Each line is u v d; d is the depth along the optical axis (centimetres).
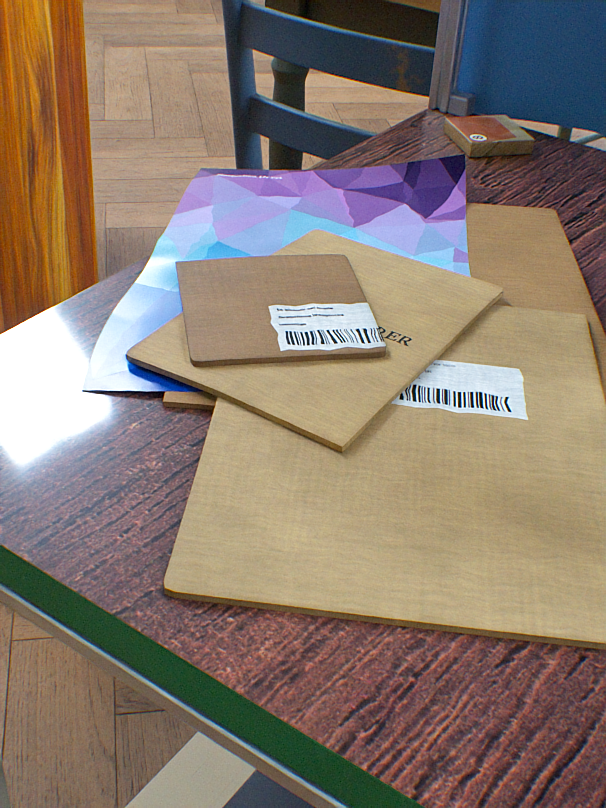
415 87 120.5
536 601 46.6
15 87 169.2
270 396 57.0
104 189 264.0
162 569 47.5
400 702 42.2
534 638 45.1
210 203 78.2
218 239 73.3
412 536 49.7
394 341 62.3
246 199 79.0
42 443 54.4
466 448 55.2
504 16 92.8
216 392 57.3
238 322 62.3
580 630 45.3
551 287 70.6
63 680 138.9
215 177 83.1
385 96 332.3
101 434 55.4
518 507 51.8
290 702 41.9
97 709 135.4
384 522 50.4
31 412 56.6
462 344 63.2
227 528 49.4
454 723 41.5
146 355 60.0
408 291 67.3
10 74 167.1
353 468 53.4
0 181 172.5
